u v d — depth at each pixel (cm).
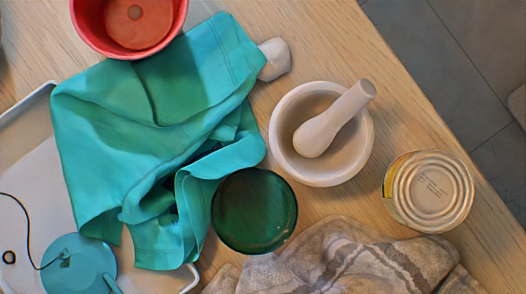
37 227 122.6
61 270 119.5
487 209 123.3
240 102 120.6
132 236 122.0
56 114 119.3
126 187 118.1
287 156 120.0
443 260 119.7
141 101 118.0
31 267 122.5
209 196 119.5
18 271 122.5
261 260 117.3
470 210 123.3
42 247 122.5
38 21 123.3
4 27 123.2
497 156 209.6
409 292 118.4
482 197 123.3
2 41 123.2
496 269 123.2
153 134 120.0
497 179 209.5
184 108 119.2
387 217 123.2
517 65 209.9
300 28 123.5
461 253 123.2
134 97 118.1
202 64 121.8
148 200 118.9
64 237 120.2
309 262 122.6
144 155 118.4
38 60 123.2
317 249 122.5
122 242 122.6
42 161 122.7
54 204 122.6
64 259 119.5
